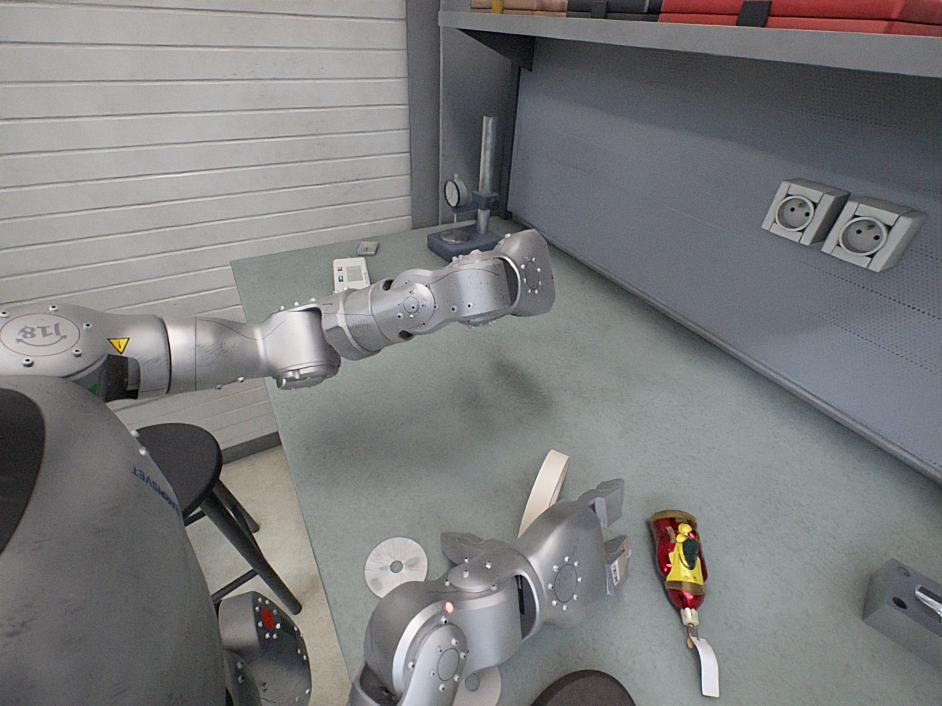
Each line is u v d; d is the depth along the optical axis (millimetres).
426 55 1148
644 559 470
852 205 522
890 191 521
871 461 593
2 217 927
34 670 171
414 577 442
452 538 402
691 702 372
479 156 1168
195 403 1370
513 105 1067
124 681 207
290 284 896
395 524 489
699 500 532
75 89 880
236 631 524
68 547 204
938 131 483
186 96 970
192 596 299
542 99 987
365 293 390
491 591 285
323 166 1188
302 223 1240
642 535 492
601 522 388
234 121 1037
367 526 485
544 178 1067
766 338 691
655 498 531
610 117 840
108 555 220
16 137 875
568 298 903
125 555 230
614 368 727
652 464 572
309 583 1239
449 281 353
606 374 714
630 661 394
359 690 248
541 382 691
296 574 1257
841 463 588
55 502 211
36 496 206
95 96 900
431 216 1407
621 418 636
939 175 483
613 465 568
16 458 211
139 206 1035
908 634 405
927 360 531
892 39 331
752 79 616
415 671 242
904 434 569
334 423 603
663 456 584
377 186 1290
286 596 1124
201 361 359
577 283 957
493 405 645
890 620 411
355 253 1023
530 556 323
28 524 196
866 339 614
